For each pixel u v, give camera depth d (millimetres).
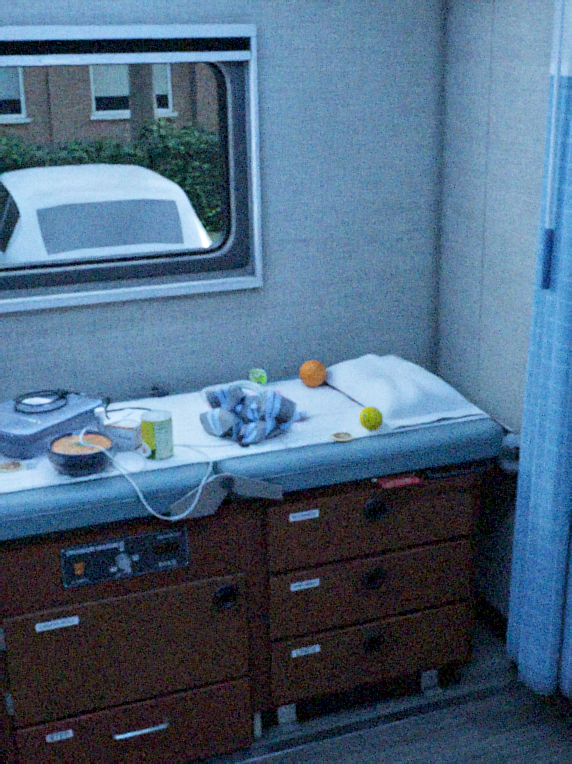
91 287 2867
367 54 2957
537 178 2674
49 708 2426
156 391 2966
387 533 2625
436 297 3266
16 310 2769
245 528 2498
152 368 2998
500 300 2917
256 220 2938
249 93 2858
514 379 2900
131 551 2403
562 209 2273
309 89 2926
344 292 3147
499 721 2775
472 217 3005
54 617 2364
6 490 2304
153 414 2468
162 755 2576
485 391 3059
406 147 3082
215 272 2983
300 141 2961
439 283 3244
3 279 2768
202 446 2536
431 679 2915
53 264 2842
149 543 2413
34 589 2349
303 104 2932
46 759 2462
